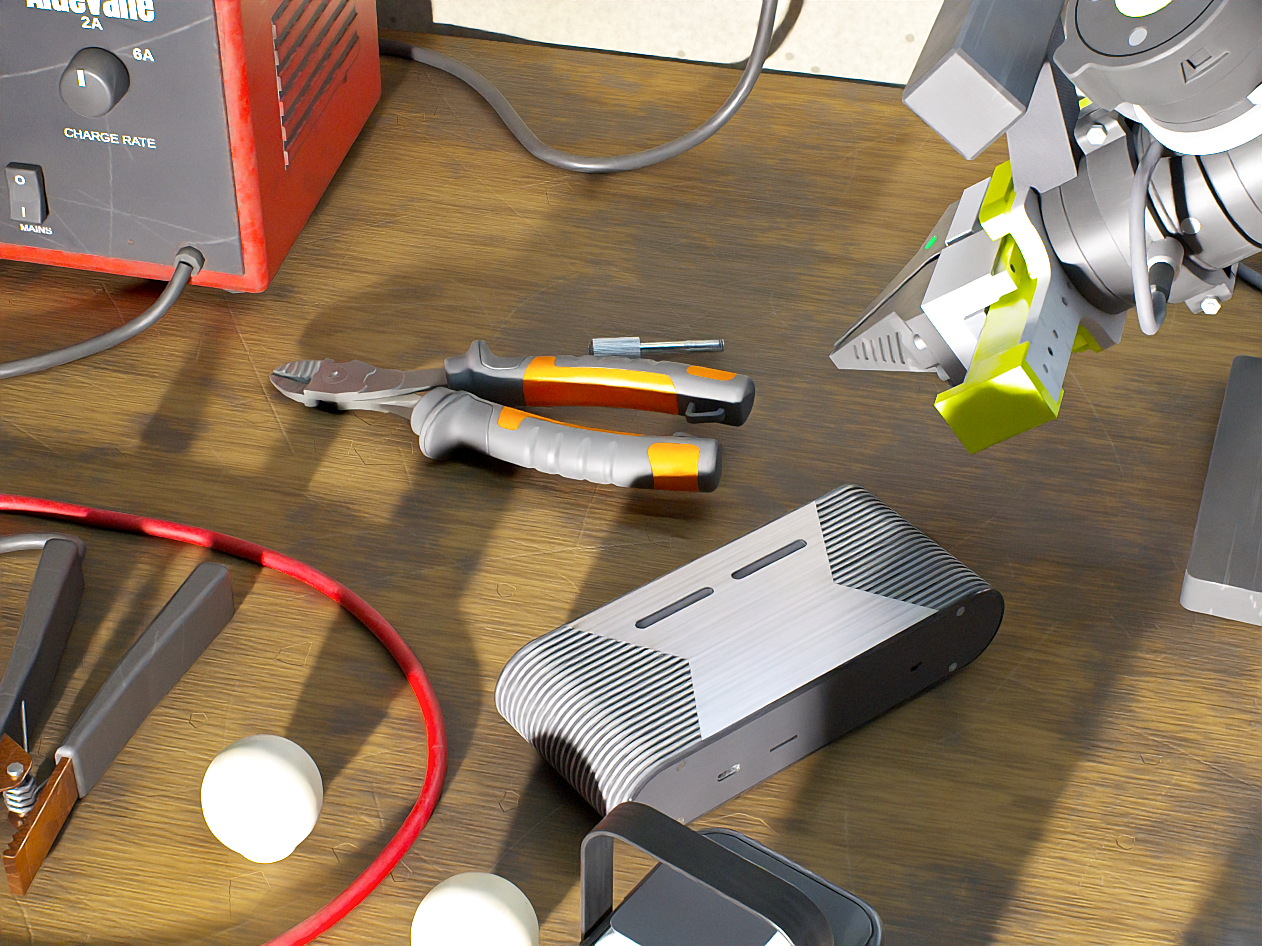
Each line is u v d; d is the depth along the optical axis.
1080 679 0.805
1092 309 0.768
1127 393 0.933
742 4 1.117
